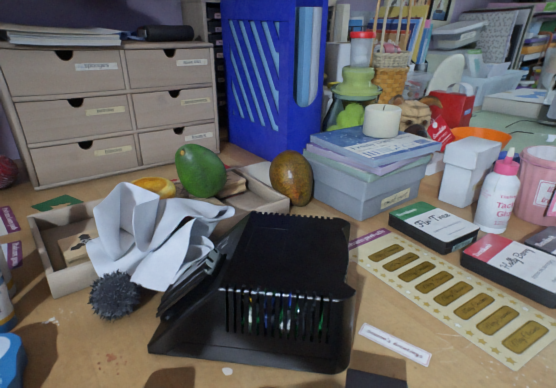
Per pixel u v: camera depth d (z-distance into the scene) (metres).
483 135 0.907
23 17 0.755
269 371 0.339
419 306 0.417
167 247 0.406
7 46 0.588
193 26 0.875
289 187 0.599
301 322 0.318
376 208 0.600
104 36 0.644
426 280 0.457
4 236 0.540
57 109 0.650
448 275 0.467
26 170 0.726
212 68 0.788
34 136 0.644
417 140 0.626
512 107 1.210
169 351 0.349
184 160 0.523
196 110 0.799
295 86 0.765
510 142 0.956
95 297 0.375
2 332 0.379
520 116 1.198
